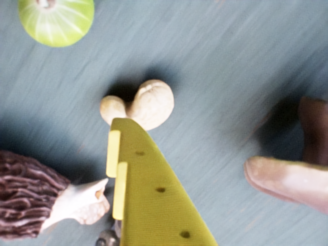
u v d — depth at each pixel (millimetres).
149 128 174
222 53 166
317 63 168
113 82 175
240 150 195
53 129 190
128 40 164
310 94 176
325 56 166
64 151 198
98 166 202
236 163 199
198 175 204
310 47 164
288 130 187
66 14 135
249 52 166
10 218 180
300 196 149
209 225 225
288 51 165
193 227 72
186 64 170
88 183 198
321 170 140
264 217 220
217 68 170
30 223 183
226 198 213
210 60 168
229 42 164
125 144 87
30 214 182
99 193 202
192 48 165
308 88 175
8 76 175
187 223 72
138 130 92
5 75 175
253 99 178
